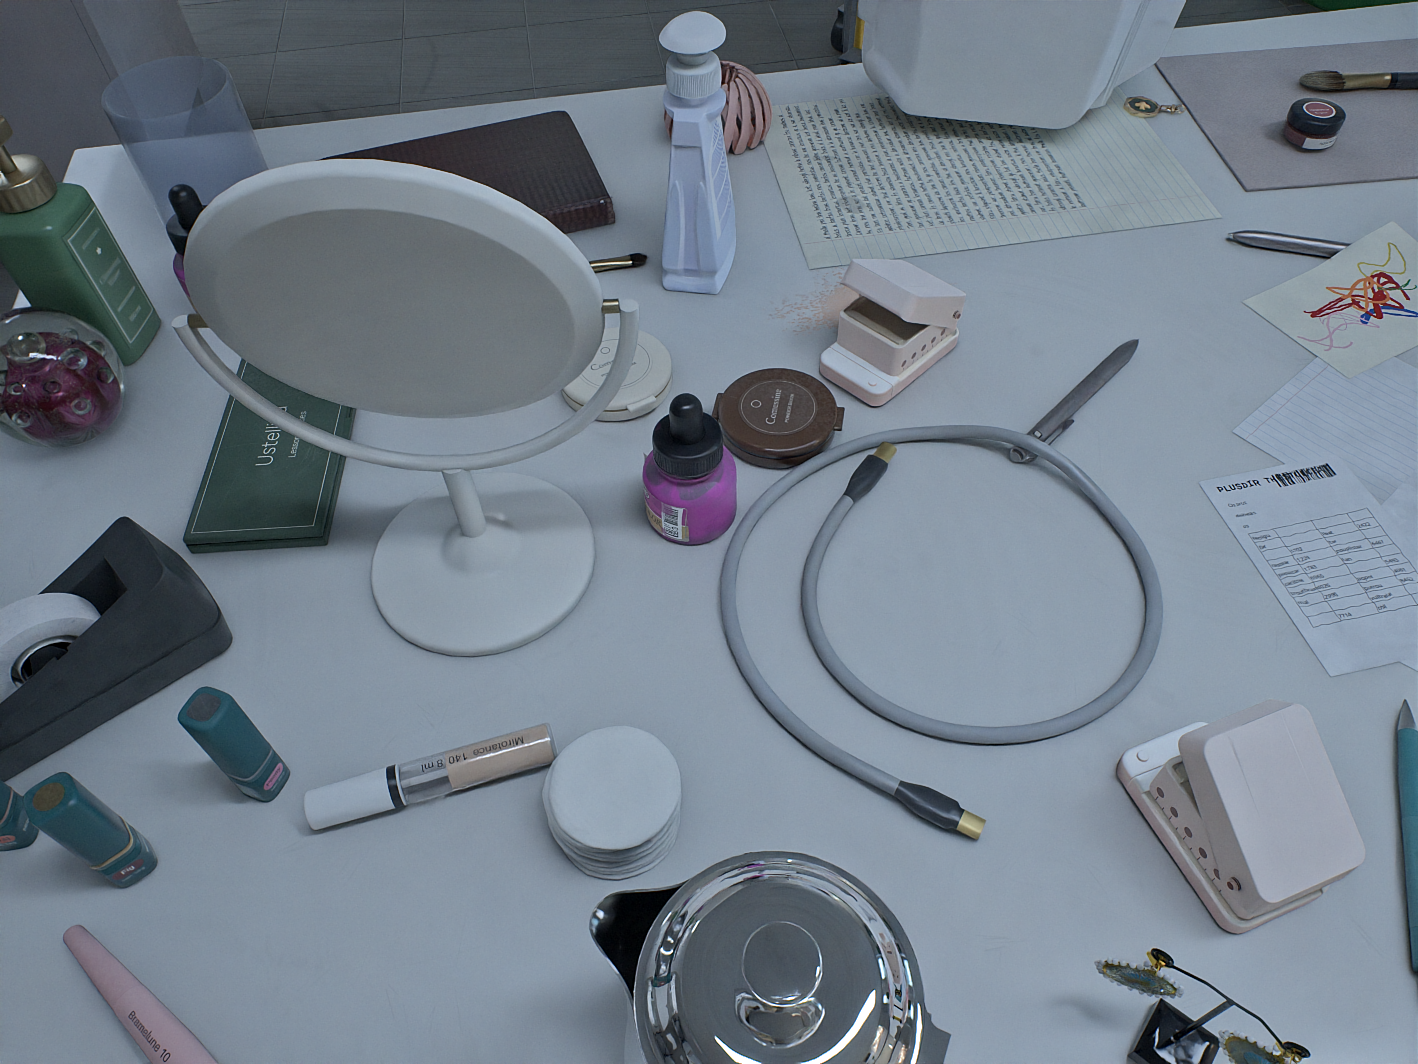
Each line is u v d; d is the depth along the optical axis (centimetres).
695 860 45.3
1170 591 53.3
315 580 55.3
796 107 83.1
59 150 190.0
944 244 71.6
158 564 48.1
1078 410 61.5
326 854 45.9
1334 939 42.5
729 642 51.6
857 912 32.4
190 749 49.3
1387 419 60.2
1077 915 43.4
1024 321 66.5
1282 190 74.5
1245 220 72.4
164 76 202.3
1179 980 41.7
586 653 52.0
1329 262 68.8
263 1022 41.7
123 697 49.8
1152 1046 39.2
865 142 79.7
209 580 55.5
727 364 64.8
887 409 62.0
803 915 32.0
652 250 72.2
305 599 54.5
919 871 44.7
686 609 53.5
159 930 44.0
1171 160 77.1
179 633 49.6
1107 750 47.9
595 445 60.8
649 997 31.8
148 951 43.5
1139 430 60.4
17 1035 41.6
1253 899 40.1
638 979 32.3
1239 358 63.9
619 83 233.8
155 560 48.2
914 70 74.0
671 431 52.0
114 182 79.4
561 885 44.8
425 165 75.8
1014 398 62.3
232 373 44.8
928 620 52.6
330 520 57.4
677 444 52.1
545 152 76.4
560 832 43.3
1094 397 62.1
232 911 44.5
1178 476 58.1
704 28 58.5
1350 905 43.3
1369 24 89.0
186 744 49.5
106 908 44.7
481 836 46.2
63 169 192.9
